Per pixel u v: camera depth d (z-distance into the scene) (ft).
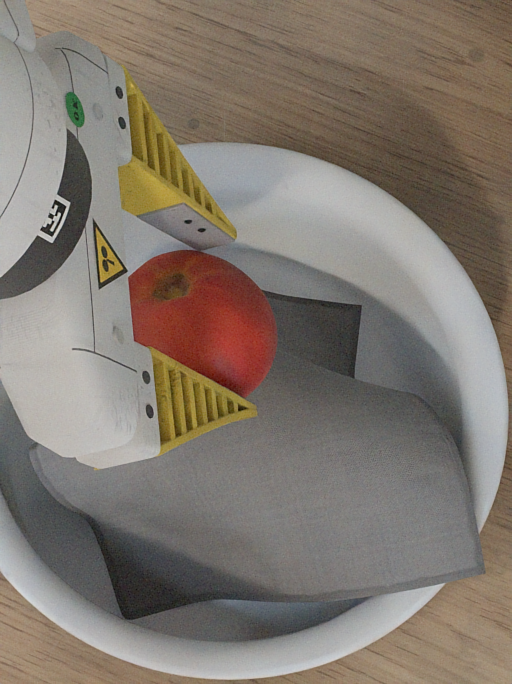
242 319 2.373
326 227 2.955
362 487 2.685
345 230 2.932
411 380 3.017
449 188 3.178
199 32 3.249
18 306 1.965
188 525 2.800
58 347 1.963
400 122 3.214
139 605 2.874
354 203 2.889
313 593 2.742
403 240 2.874
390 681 2.900
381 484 2.686
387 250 2.896
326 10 3.278
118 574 2.885
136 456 2.092
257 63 3.236
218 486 2.724
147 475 2.750
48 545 2.901
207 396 2.274
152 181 2.257
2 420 2.923
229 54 3.238
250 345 2.378
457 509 2.698
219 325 2.360
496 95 3.242
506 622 2.940
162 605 2.875
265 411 2.715
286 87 3.223
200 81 3.218
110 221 2.078
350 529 2.695
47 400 1.993
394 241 2.881
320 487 2.692
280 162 2.895
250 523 2.737
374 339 3.041
